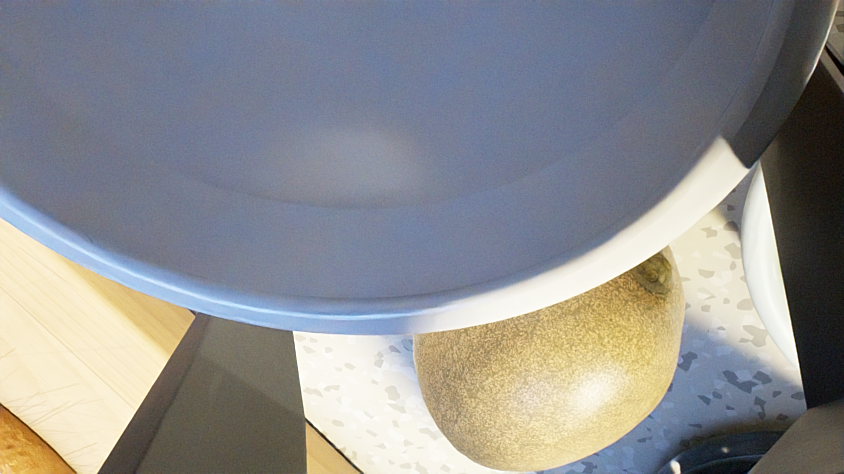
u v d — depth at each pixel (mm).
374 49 164
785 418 284
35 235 145
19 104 148
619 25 141
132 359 311
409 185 145
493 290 130
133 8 162
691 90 119
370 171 149
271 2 170
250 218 147
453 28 163
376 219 143
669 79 123
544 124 140
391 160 149
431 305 133
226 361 178
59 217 144
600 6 147
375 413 323
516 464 249
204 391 175
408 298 135
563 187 131
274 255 144
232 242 145
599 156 129
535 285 127
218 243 145
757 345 275
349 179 149
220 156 153
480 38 159
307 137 155
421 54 161
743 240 234
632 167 123
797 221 109
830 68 123
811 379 97
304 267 142
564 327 234
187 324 318
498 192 137
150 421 172
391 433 325
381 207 144
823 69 121
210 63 162
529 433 241
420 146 149
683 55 122
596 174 128
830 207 108
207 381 175
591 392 235
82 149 149
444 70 158
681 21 127
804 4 103
